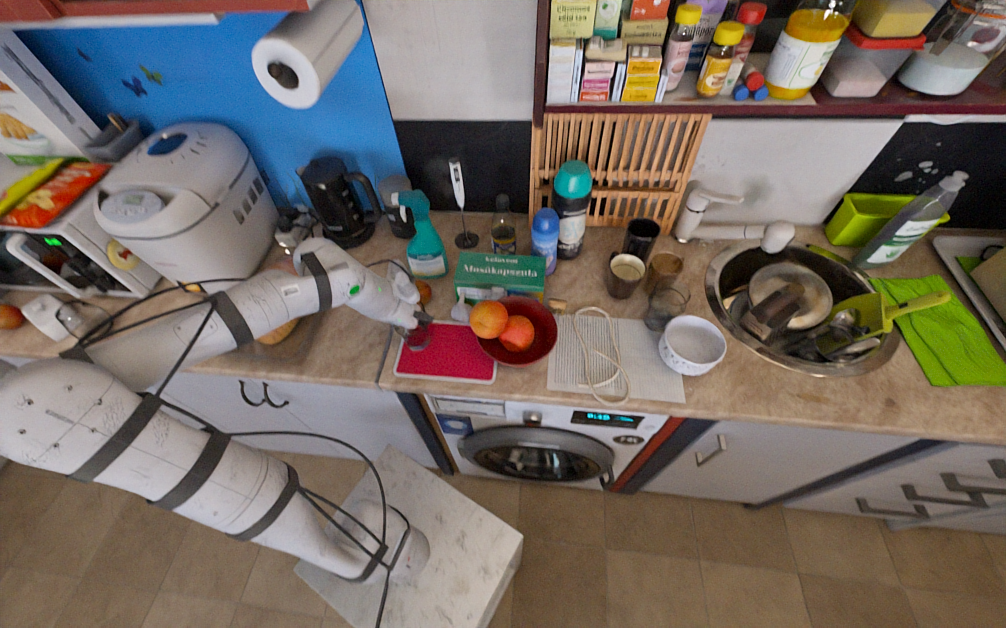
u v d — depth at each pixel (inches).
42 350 41.78
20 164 42.52
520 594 57.17
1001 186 38.87
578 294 41.51
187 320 18.08
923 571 55.75
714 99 28.77
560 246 42.59
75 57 39.43
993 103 26.43
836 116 35.72
